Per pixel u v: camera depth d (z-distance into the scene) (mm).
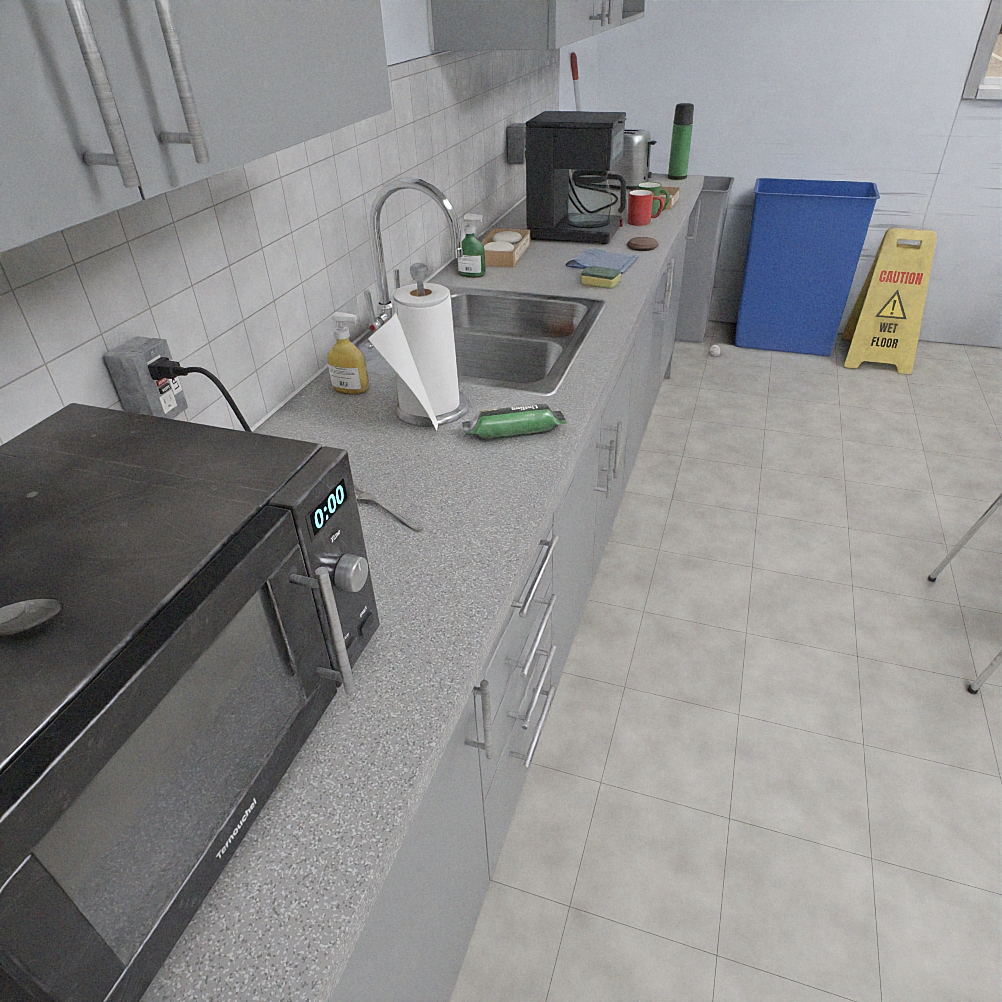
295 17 818
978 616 2164
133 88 630
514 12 1720
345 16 908
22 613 582
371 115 1005
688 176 2922
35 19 539
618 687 1994
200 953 646
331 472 757
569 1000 1395
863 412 3149
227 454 777
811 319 3517
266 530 671
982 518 2105
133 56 625
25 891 473
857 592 2262
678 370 3530
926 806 1688
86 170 600
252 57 763
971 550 2403
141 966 598
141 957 596
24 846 466
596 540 2035
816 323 3521
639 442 2667
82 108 587
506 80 2346
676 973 1426
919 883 1549
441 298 1274
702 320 3696
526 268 2090
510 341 1704
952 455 2859
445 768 1006
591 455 1717
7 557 648
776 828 1657
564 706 1949
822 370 3481
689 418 3156
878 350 3423
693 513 2612
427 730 828
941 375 3401
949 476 2745
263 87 787
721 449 2948
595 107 3566
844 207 3185
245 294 1304
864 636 2115
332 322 1596
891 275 3302
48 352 951
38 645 560
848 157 3360
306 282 1477
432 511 1164
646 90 3469
